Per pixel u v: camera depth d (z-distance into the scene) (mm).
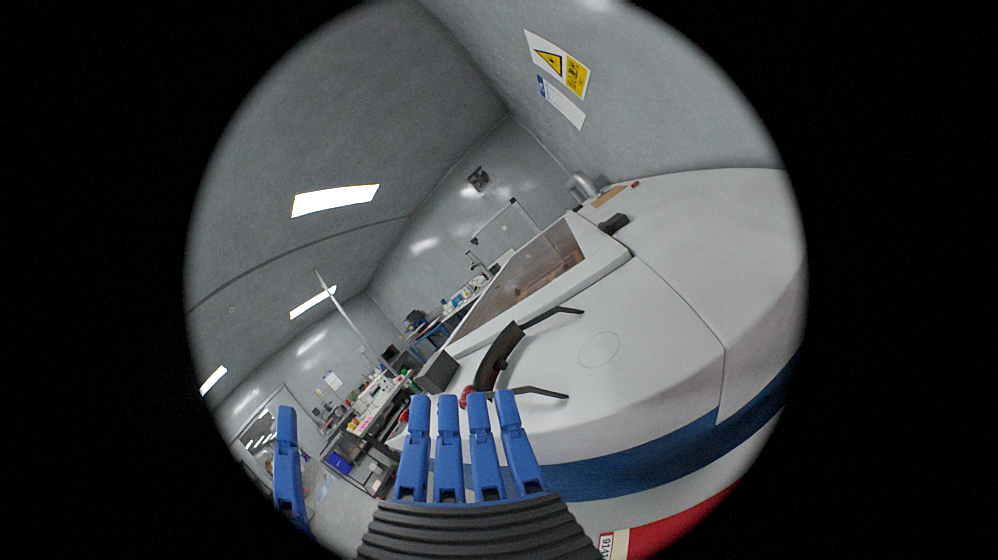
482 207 3397
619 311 246
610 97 446
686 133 264
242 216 601
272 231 1064
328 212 1712
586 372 206
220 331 650
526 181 3009
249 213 666
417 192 3139
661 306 186
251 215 700
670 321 160
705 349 102
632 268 297
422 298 4665
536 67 622
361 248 3156
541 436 179
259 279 1189
